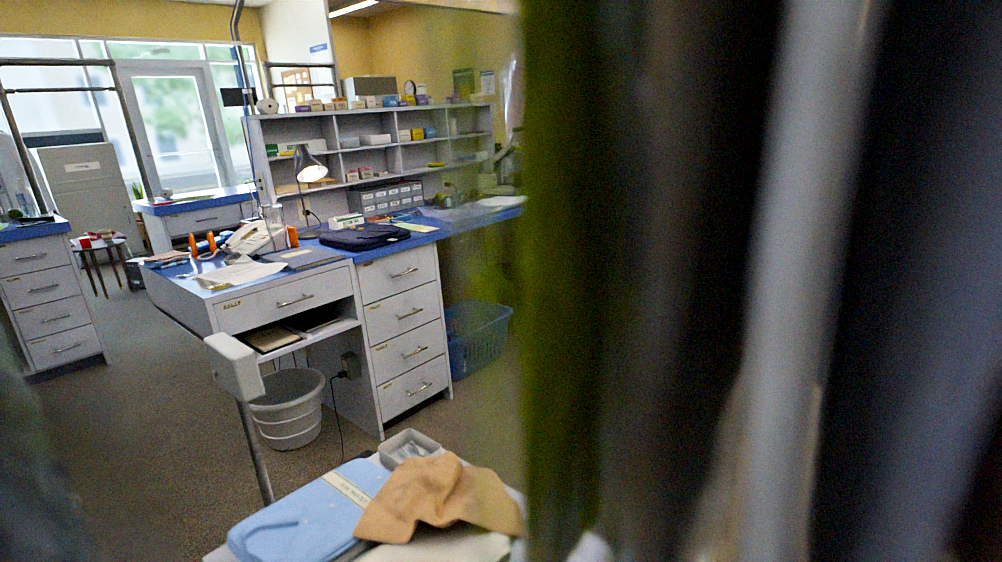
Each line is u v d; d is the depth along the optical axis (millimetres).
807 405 152
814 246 131
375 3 7120
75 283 3026
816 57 118
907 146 202
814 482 393
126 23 5908
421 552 992
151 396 2798
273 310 1782
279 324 2016
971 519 223
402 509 1072
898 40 283
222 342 1424
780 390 145
